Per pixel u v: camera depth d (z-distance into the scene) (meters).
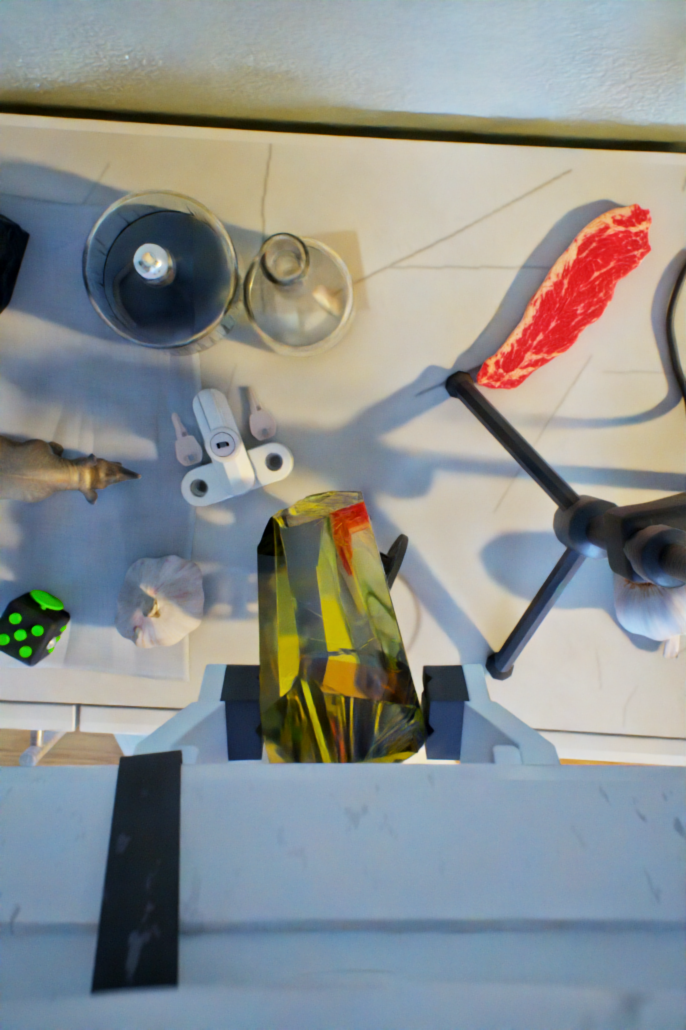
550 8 0.435
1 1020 0.062
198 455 0.592
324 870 0.159
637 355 0.588
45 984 0.142
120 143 0.577
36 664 0.608
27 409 0.592
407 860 0.161
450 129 0.609
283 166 0.578
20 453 0.542
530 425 0.593
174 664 0.607
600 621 0.605
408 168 0.578
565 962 0.147
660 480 0.596
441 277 0.584
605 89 0.528
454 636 0.606
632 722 0.611
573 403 0.591
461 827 0.168
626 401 0.591
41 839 0.164
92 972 0.144
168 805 0.168
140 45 0.504
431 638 0.606
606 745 0.615
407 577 0.602
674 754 0.615
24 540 0.600
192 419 0.592
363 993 0.062
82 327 0.587
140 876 0.151
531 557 0.601
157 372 0.589
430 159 0.577
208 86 0.558
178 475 0.595
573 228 0.581
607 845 0.165
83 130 0.576
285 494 0.597
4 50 0.524
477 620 0.605
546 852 0.163
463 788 0.176
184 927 0.150
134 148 0.577
